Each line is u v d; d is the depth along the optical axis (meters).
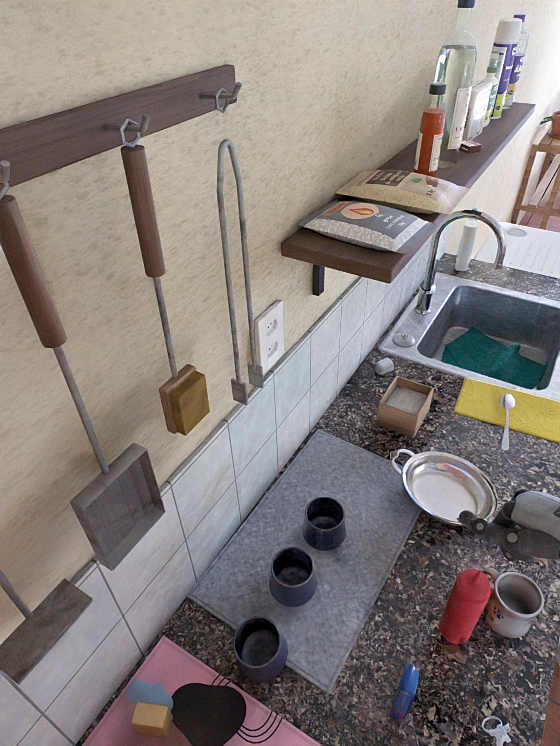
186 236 0.641
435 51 1.207
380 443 1.233
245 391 0.784
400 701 0.758
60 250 0.488
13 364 0.483
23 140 0.405
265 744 0.773
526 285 1.778
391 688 0.828
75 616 0.557
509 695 0.817
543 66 2.707
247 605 0.932
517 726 0.784
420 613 0.919
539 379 1.643
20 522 0.553
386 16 0.927
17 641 0.537
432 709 0.804
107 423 0.624
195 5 0.535
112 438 0.641
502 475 1.151
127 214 0.546
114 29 0.463
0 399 0.483
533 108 1.493
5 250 0.390
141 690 0.833
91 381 0.578
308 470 1.168
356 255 0.804
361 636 0.891
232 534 1.046
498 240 1.404
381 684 0.833
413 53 1.093
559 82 3.562
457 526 1.054
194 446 0.823
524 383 1.636
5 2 0.378
